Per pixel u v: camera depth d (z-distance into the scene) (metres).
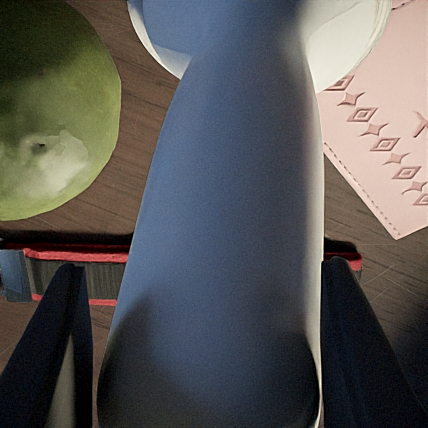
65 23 0.314
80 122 0.312
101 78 0.318
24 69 0.300
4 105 0.300
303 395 0.126
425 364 0.483
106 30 0.361
